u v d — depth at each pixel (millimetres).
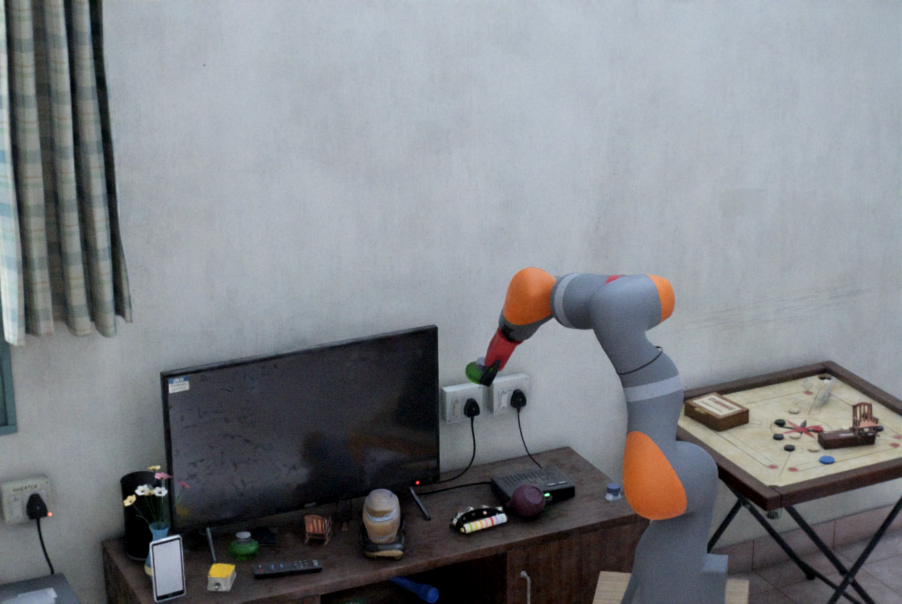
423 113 4916
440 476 5238
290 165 4803
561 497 5082
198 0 4565
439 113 4936
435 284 5087
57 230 4546
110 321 4565
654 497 4433
